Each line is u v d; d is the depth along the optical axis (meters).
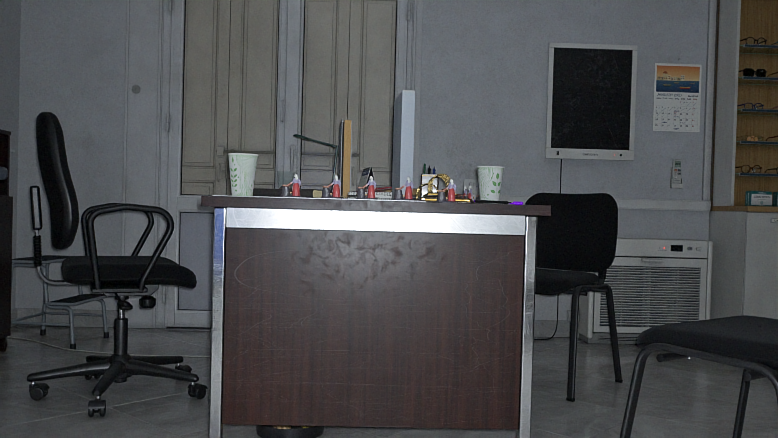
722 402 2.969
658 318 4.301
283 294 1.823
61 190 2.554
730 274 4.179
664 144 4.437
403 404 1.838
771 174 4.214
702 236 4.455
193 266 4.355
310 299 1.826
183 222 4.348
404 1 4.348
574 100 4.341
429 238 1.833
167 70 4.321
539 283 3.028
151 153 4.323
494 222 1.832
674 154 4.440
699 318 4.236
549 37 4.402
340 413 1.833
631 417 1.751
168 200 4.325
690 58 4.432
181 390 2.924
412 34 4.360
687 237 4.452
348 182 2.721
